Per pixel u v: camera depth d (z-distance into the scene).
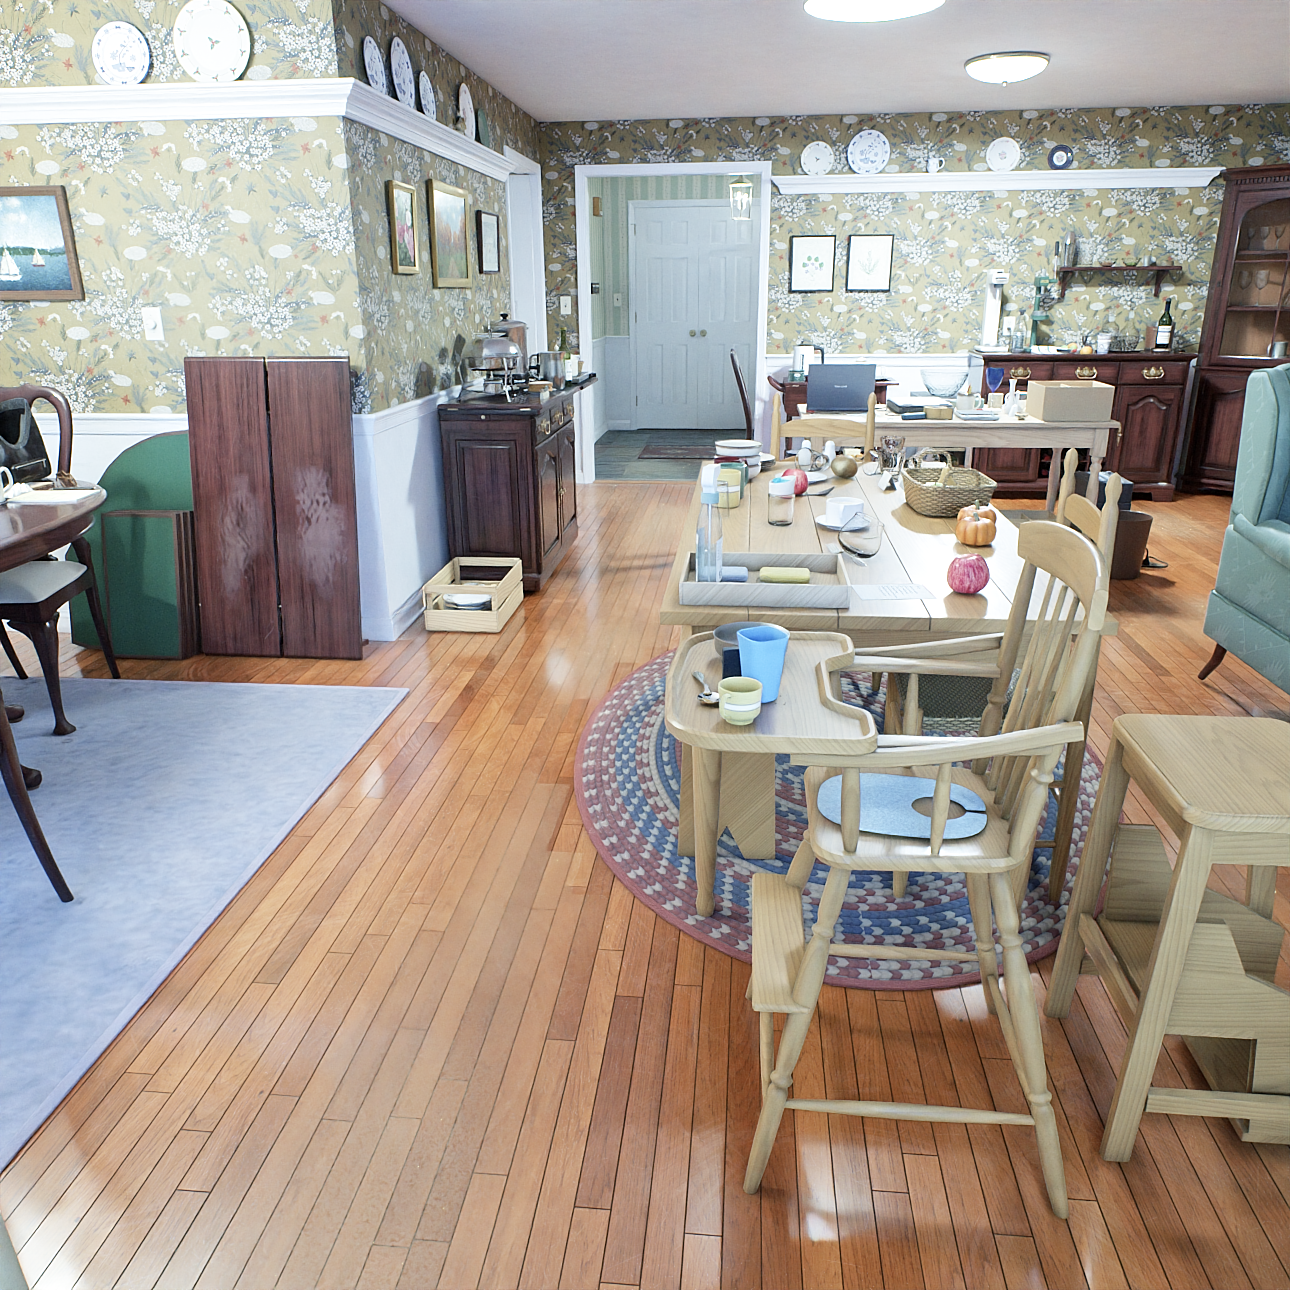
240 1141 1.694
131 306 3.775
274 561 3.840
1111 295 6.614
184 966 2.135
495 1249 1.500
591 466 7.330
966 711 2.219
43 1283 1.455
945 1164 1.637
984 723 1.681
